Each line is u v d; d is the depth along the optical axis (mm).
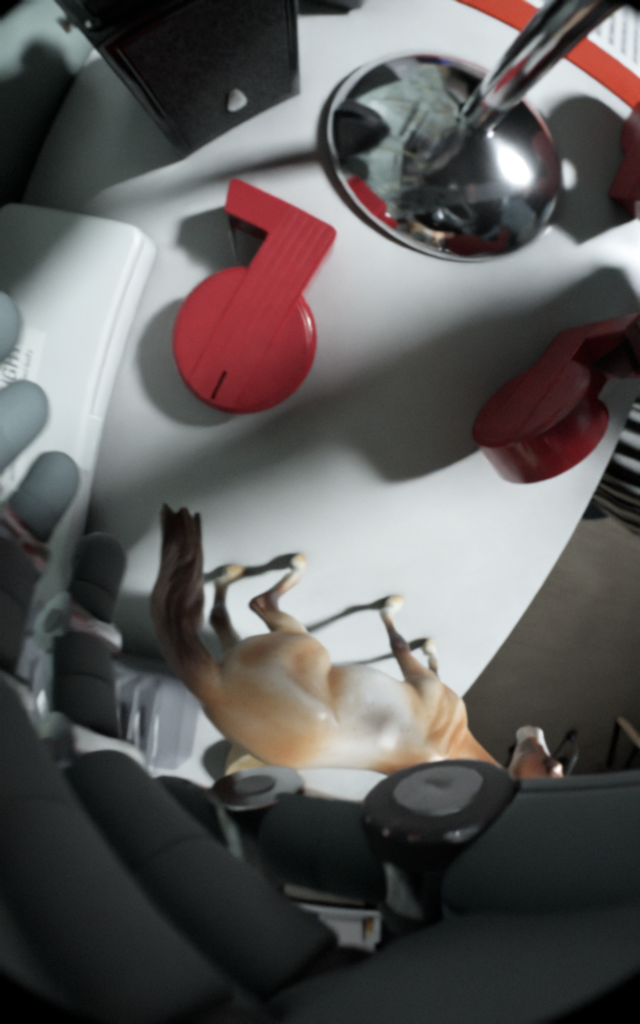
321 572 247
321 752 131
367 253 179
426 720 154
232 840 50
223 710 132
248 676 135
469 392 207
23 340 159
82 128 139
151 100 97
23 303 152
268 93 127
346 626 263
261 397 178
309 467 221
